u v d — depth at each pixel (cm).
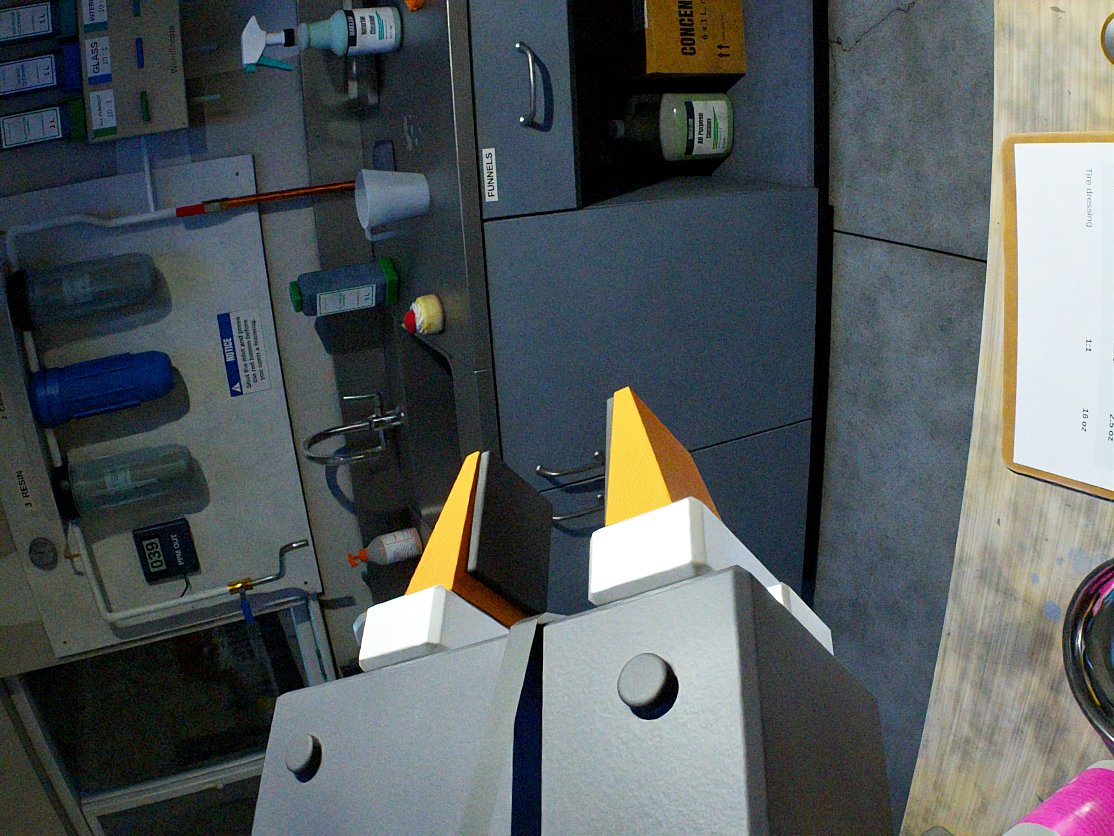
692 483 13.7
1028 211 51.6
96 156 166.3
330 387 209.3
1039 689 58.4
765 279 181.3
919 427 182.8
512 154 146.6
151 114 158.8
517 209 150.2
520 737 9.4
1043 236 51.1
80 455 181.3
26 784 194.4
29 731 200.6
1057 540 55.2
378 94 174.6
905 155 169.1
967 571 63.4
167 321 183.5
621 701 8.9
